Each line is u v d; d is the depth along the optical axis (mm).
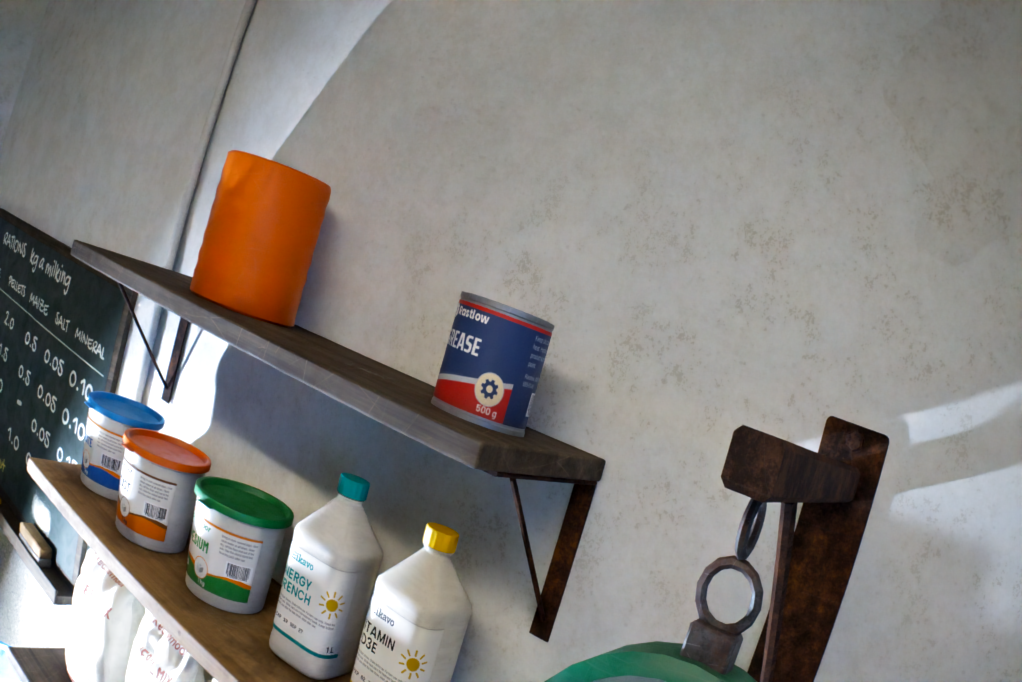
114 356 1407
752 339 811
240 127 1316
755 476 402
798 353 782
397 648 790
